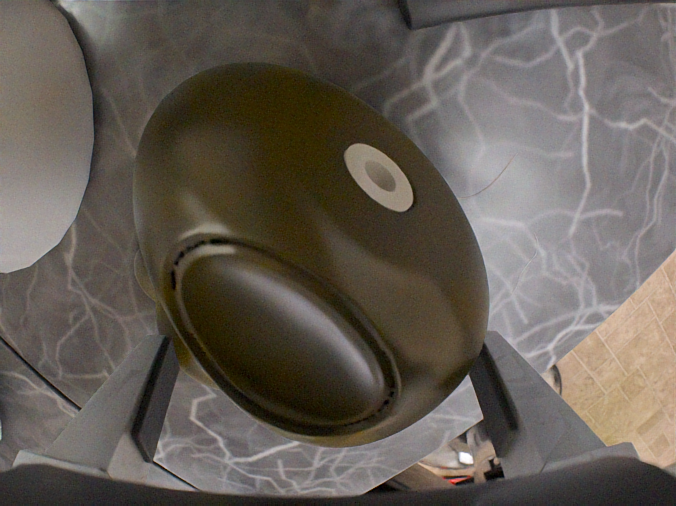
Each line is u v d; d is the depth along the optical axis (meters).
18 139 0.102
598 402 1.391
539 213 0.135
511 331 0.151
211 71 0.083
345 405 0.079
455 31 0.115
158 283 0.073
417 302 0.073
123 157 0.129
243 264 0.068
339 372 0.077
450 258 0.084
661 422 1.467
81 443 0.071
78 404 0.170
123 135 0.126
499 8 0.104
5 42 0.093
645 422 1.457
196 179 0.067
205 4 0.112
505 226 0.137
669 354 1.321
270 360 0.078
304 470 0.179
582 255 0.140
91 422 0.076
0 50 0.092
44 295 0.148
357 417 0.079
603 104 0.121
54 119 0.110
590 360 1.313
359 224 0.073
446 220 0.091
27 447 0.187
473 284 0.087
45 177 0.114
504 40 0.115
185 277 0.070
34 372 0.165
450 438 0.171
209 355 0.077
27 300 0.150
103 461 0.068
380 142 0.093
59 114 0.111
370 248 0.071
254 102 0.076
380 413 0.078
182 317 0.075
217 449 0.175
